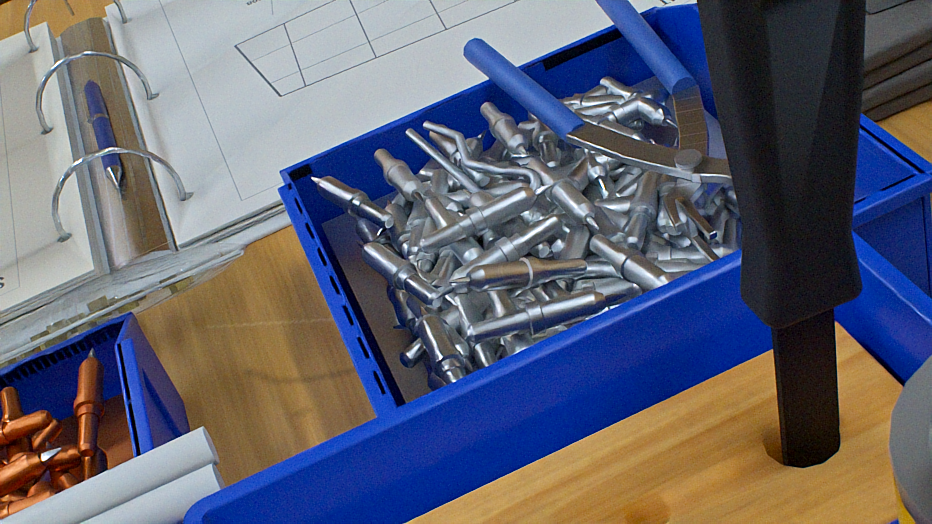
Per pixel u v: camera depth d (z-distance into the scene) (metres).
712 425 0.352
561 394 0.371
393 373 0.472
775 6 0.260
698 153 0.460
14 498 0.444
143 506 0.365
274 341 0.545
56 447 0.461
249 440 0.500
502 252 0.451
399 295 0.482
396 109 0.645
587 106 0.536
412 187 0.505
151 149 0.687
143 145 0.710
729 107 0.273
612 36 0.568
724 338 0.381
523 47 0.657
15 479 0.433
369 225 0.538
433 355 0.423
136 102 0.738
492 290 0.422
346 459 0.358
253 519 0.358
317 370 0.521
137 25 0.827
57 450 0.436
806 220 0.287
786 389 0.325
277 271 0.585
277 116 0.675
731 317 0.378
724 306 0.374
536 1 0.693
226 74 0.733
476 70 0.653
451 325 0.451
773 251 0.291
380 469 0.364
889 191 0.397
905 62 0.530
